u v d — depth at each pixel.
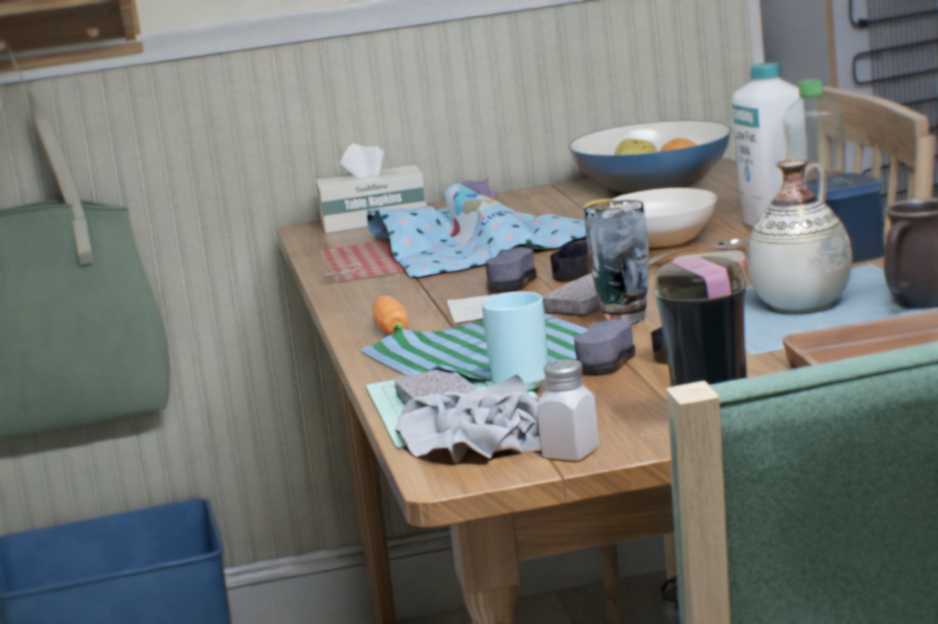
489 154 3.354
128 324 3.232
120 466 3.359
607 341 2.262
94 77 3.200
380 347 2.480
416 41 3.286
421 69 3.298
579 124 3.371
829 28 3.613
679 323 2.004
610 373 2.271
